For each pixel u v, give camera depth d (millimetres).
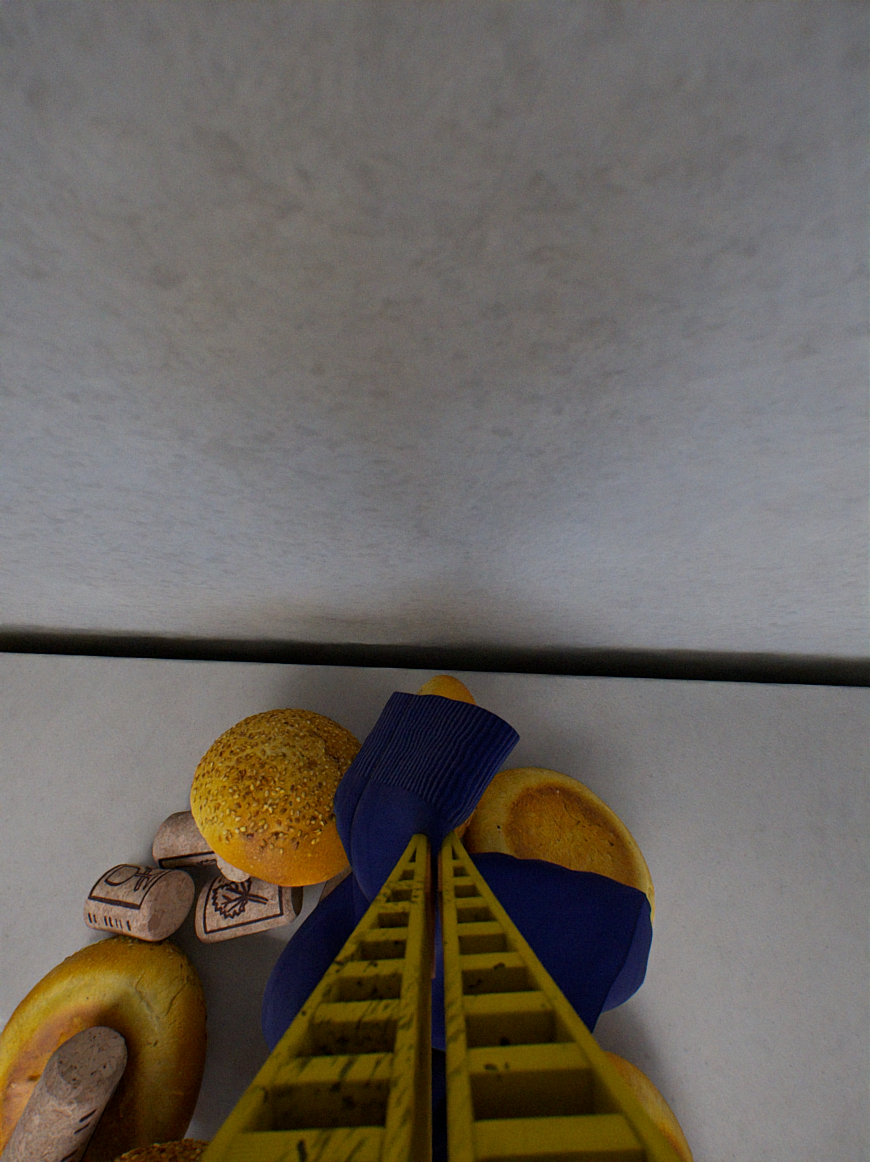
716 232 51
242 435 89
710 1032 158
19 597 197
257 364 72
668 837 185
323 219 52
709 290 58
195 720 212
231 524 124
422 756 129
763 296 58
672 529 115
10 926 178
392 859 123
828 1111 149
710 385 72
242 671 223
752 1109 149
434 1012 105
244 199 51
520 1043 55
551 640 224
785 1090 151
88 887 183
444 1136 95
